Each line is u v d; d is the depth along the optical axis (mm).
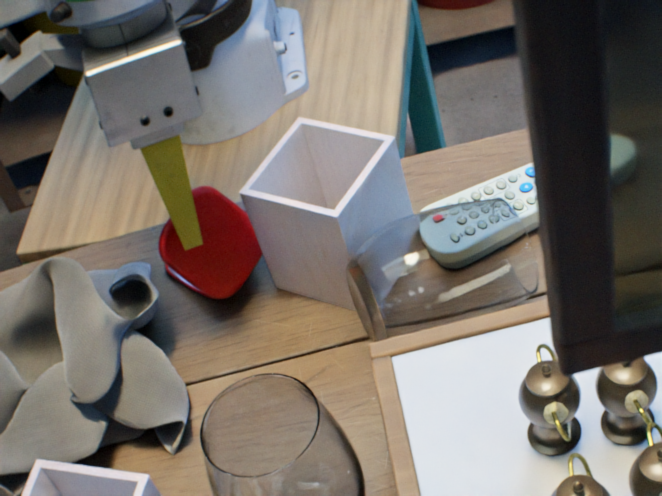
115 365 752
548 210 241
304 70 1158
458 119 2232
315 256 793
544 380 589
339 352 806
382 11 1218
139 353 768
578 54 205
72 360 747
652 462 552
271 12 1159
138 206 1086
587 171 232
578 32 200
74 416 761
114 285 839
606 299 272
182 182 727
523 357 666
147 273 863
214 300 853
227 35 1049
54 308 806
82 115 1193
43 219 1099
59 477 662
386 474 742
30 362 808
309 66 1176
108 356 750
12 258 2196
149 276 863
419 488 625
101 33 638
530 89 212
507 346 672
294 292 845
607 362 295
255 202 772
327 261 791
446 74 2323
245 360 814
